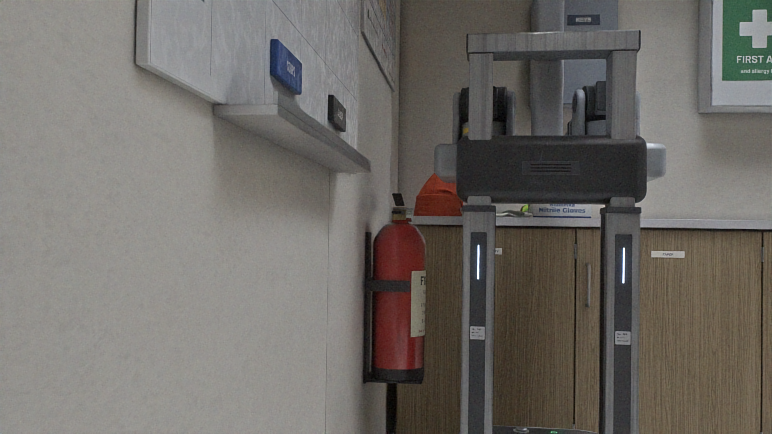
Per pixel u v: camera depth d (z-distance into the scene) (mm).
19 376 486
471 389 1882
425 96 3044
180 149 752
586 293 2607
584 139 1871
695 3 2935
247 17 922
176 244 745
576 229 2618
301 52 1218
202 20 768
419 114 3046
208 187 834
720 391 2552
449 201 2810
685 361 2566
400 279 2054
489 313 1882
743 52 2746
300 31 1209
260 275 1048
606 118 1943
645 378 2580
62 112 533
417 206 2847
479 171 1902
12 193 476
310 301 1384
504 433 2269
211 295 849
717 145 2915
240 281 956
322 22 1387
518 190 1888
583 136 1880
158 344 705
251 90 943
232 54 866
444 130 3033
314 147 1154
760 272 2545
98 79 584
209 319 843
